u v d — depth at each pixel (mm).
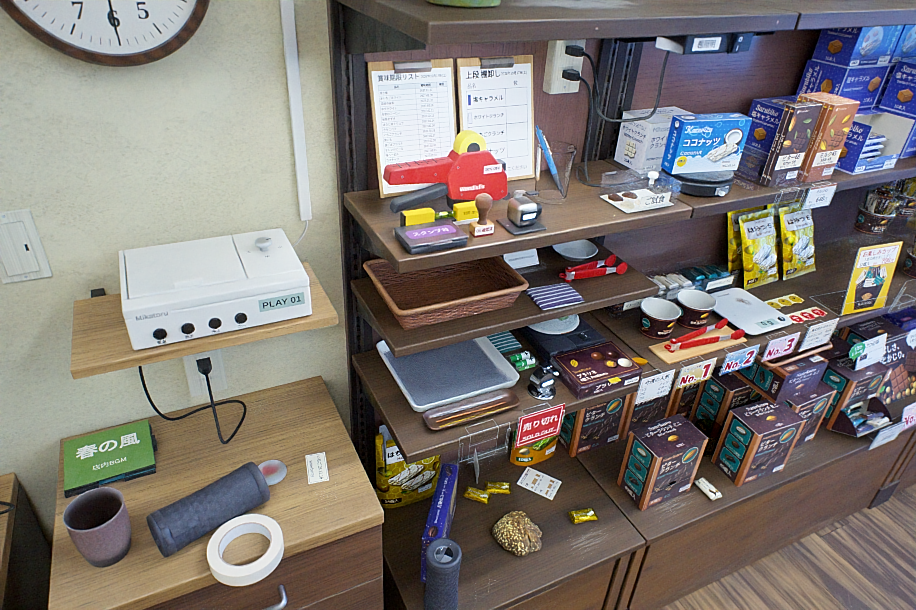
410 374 1304
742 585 1951
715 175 1228
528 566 1445
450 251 979
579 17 777
